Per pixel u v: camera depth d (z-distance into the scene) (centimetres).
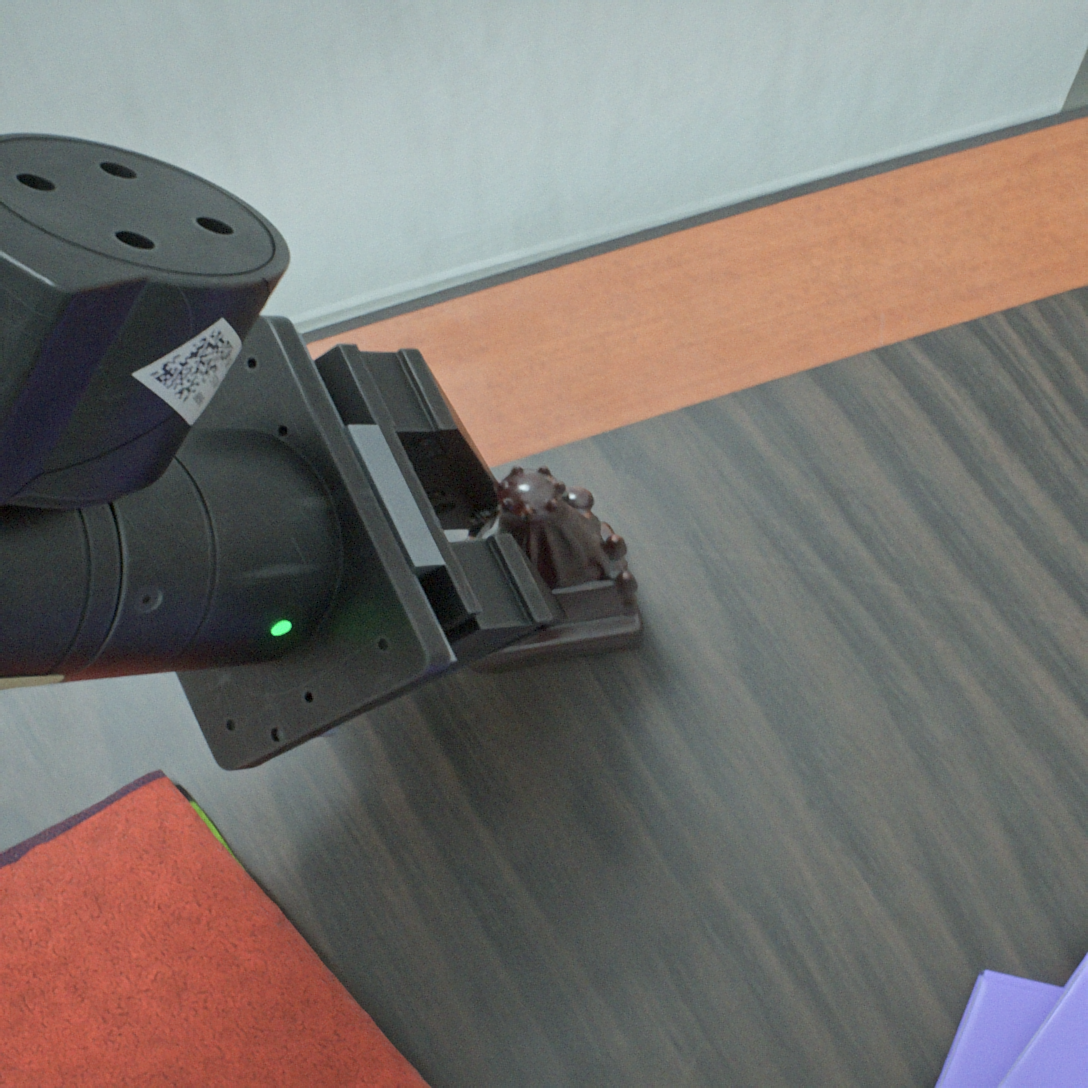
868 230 66.5
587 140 64.7
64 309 33.9
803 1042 58.4
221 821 59.7
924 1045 58.5
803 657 61.9
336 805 60.0
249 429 47.2
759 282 65.7
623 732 61.0
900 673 61.9
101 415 37.1
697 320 65.2
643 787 60.5
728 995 58.8
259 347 46.9
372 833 59.8
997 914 59.8
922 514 63.4
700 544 62.8
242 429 47.1
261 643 45.8
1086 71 72.0
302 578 45.3
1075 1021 57.0
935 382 64.8
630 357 64.7
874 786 60.8
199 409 39.1
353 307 70.8
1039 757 61.3
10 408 34.9
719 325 65.2
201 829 58.4
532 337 64.8
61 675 42.7
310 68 54.5
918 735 61.3
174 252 36.5
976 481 63.8
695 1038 58.3
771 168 71.6
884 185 67.0
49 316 33.8
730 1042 58.3
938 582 62.8
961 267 66.2
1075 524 63.5
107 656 42.9
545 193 67.4
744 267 65.9
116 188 37.7
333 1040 56.2
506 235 69.5
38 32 48.0
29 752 60.0
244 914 57.3
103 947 56.8
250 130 56.6
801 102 67.2
